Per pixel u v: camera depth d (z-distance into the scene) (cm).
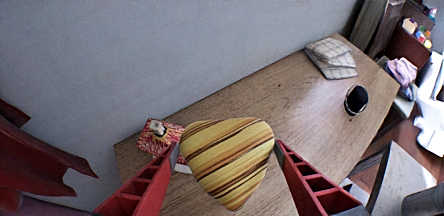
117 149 31.0
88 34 16.3
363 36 60.3
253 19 32.1
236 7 27.8
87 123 24.1
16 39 9.2
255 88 41.8
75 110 21.0
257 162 11.6
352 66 45.3
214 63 34.5
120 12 17.5
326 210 7.3
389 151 45.4
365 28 57.0
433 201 20.4
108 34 18.2
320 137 33.6
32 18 9.8
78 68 17.9
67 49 15.3
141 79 26.4
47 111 17.2
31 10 9.2
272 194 27.0
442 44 125.3
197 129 12.7
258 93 40.8
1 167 7.8
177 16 22.9
